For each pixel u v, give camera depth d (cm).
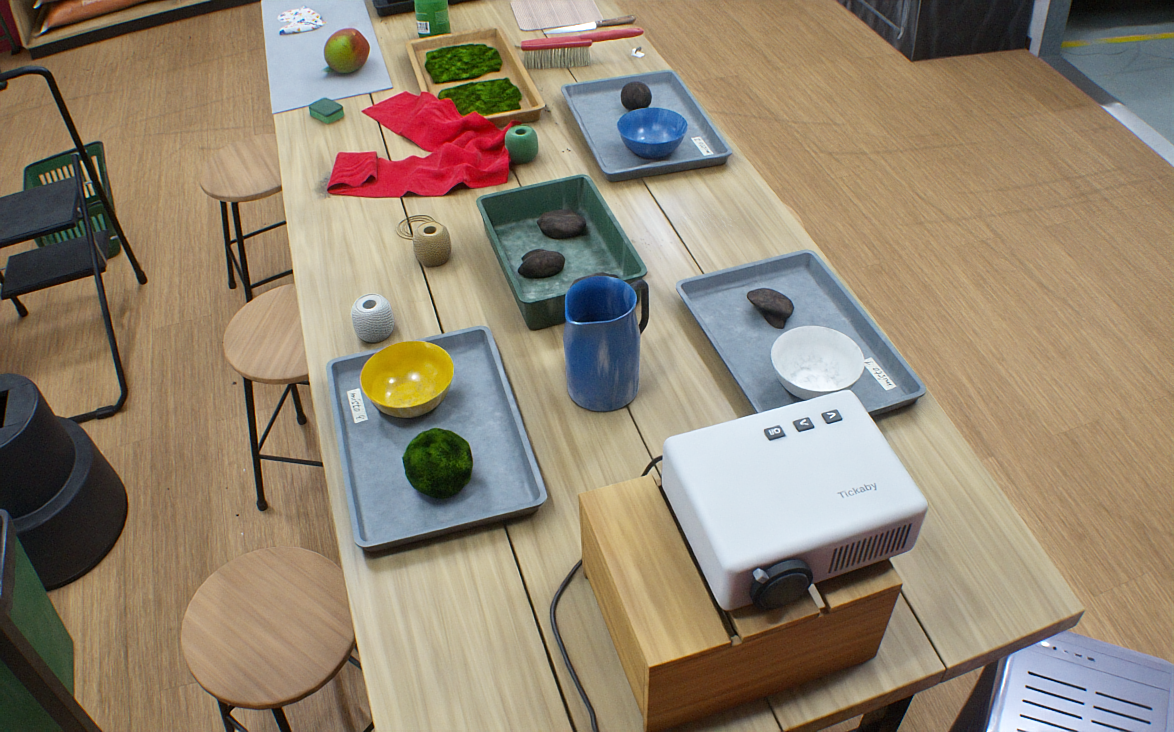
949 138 345.4
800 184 324.0
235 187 249.2
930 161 334.3
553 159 197.1
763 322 161.1
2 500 201.6
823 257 173.3
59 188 253.0
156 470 242.4
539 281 169.6
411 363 152.7
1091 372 259.7
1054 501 228.9
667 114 198.9
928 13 374.3
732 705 113.7
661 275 170.5
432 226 172.2
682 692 107.1
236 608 159.8
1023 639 119.4
